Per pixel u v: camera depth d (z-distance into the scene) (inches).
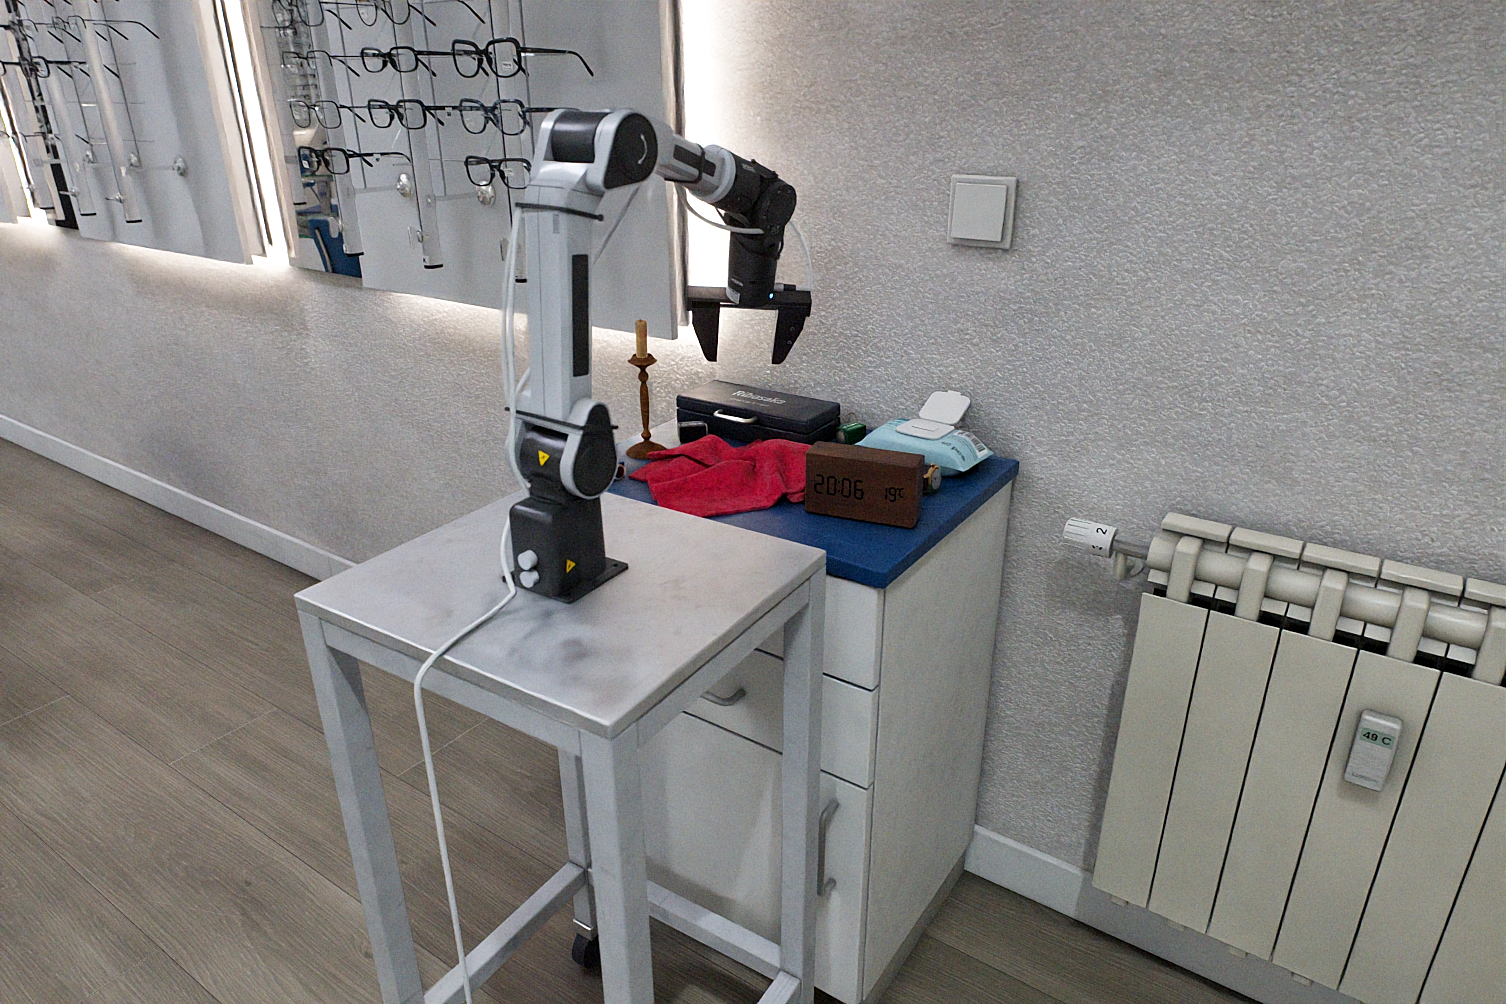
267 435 101.26
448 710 82.59
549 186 32.64
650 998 35.10
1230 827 50.02
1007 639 58.48
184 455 113.98
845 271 56.45
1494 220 39.04
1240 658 46.81
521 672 31.84
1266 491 47.35
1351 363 43.52
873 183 53.65
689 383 66.06
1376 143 40.38
